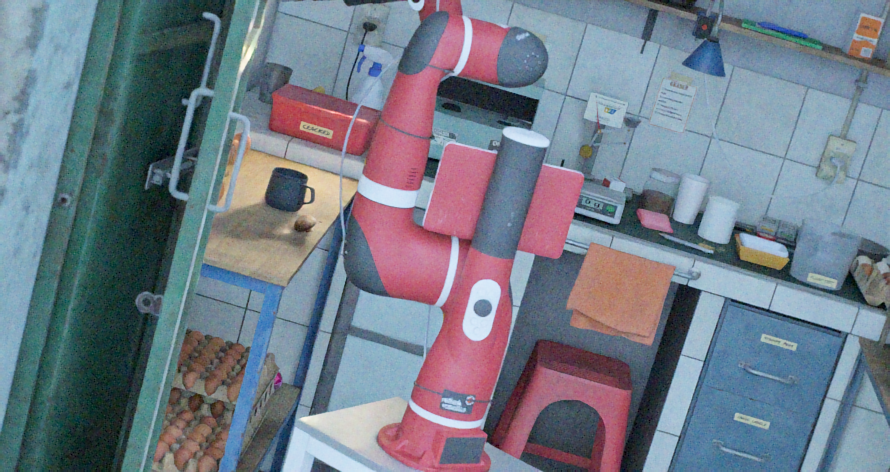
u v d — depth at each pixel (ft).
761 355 13.876
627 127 15.469
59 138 8.595
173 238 10.293
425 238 10.260
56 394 9.262
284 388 14.129
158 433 10.580
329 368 14.240
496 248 10.045
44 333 8.967
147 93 9.212
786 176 15.431
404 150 9.991
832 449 13.909
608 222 13.999
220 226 11.570
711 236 14.461
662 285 13.606
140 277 10.061
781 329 13.811
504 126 14.584
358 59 15.564
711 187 15.520
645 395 15.795
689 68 13.908
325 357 14.307
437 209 10.111
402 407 11.088
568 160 15.590
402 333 14.130
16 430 9.107
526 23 15.342
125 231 9.559
